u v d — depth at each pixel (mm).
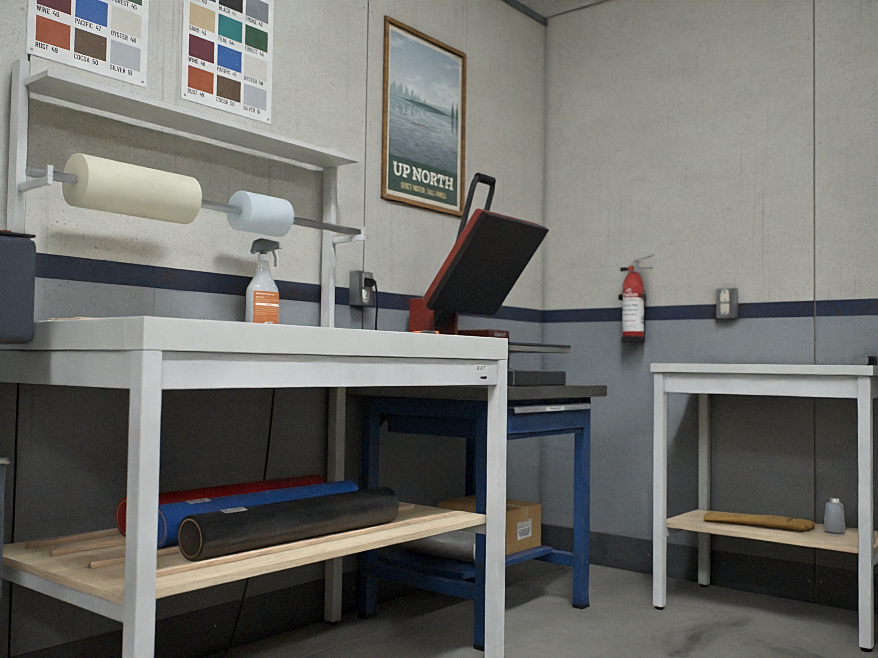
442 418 2739
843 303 3062
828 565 3059
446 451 3296
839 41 3106
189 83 2407
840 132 3091
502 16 3631
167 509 1918
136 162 2278
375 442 2856
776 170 3229
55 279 2102
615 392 3614
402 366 2060
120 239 2239
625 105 3637
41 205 2077
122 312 2241
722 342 3333
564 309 3786
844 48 3094
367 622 2779
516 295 3688
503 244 2890
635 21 3623
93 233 2180
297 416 2708
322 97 2810
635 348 3564
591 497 3666
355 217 2923
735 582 3265
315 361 1839
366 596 2816
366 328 2958
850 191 3062
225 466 2490
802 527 2842
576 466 2998
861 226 3035
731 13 3362
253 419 2571
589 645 2581
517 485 3675
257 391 2585
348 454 2882
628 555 3547
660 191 3521
